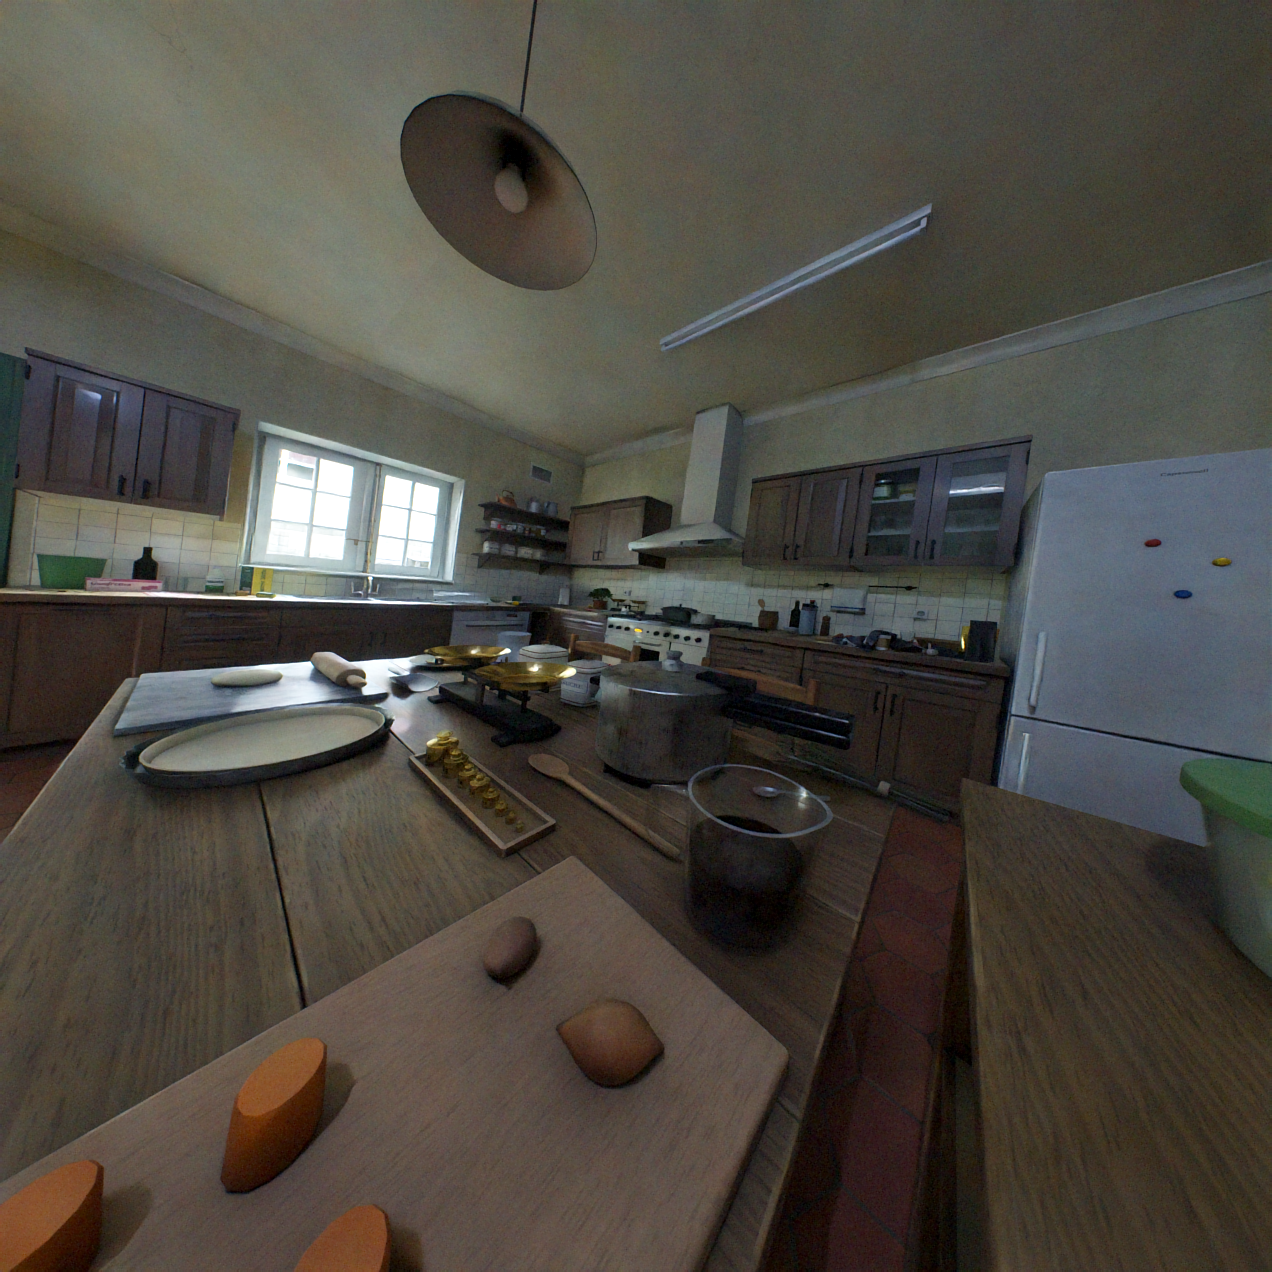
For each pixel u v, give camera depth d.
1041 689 1.263
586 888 0.315
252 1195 0.149
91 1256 0.131
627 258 1.563
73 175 1.390
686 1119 0.180
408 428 2.754
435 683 0.906
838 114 1.059
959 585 1.937
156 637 1.629
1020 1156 0.135
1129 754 1.134
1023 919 0.243
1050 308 1.653
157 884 0.305
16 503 1.649
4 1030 0.205
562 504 3.875
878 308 1.723
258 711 0.635
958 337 1.864
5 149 1.317
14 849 0.329
